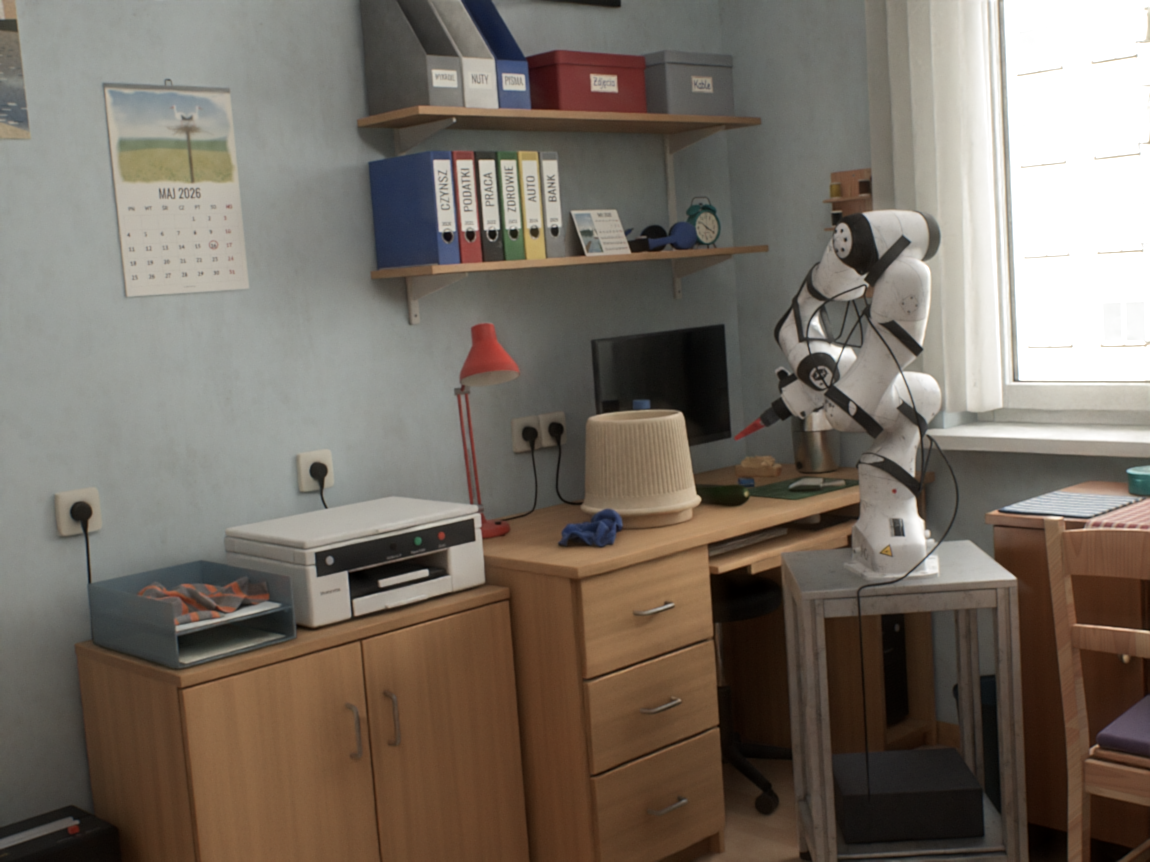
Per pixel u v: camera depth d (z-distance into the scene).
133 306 2.889
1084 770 2.462
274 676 2.620
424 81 3.094
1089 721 2.909
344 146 3.227
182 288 2.958
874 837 2.871
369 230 3.281
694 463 4.075
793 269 4.021
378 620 2.795
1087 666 2.897
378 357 3.308
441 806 2.899
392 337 3.334
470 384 3.069
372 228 3.286
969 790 2.853
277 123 3.106
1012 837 2.786
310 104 3.163
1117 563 2.309
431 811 2.882
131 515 2.898
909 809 2.862
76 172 2.799
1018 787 2.775
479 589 3.009
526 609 2.999
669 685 3.079
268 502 3.117
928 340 3.540
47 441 2.774
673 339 3.662
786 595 3.105
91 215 2.822
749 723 3.996
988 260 3.494
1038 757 3.003
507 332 3.577
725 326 4.152
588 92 3.431
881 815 2.866
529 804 3.075
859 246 2.762
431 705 2.874
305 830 2.676
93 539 2.844
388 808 2.807
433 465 3.428
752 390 4.183
